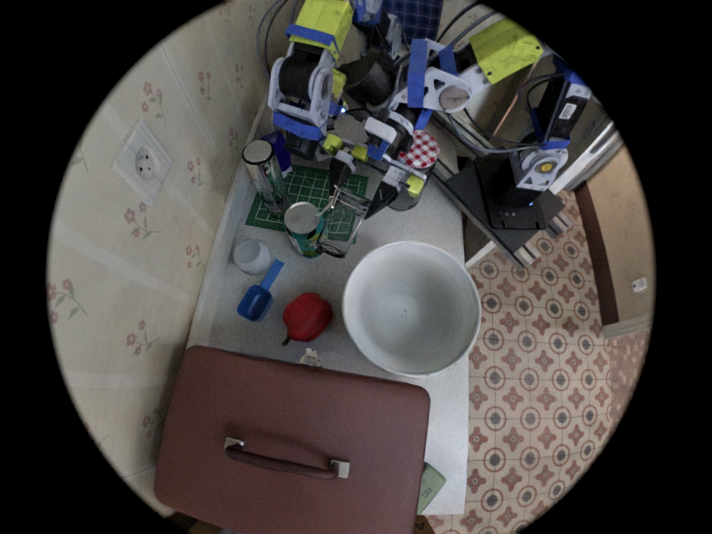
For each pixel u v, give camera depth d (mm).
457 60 307
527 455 1173
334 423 300
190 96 356
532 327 1387
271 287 513
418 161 435
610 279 1369
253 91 567
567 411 1241
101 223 245
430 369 347
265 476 279
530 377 1300
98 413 244
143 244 313
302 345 479
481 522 1068
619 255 1310
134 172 272
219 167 478
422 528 427
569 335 1375
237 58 466
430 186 601
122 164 252
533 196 491
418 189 383
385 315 462
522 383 1290
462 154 1581
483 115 1301
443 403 453
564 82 272
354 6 324
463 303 388
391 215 573
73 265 215
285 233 552
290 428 297
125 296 290
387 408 307
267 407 304
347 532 261
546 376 1302
